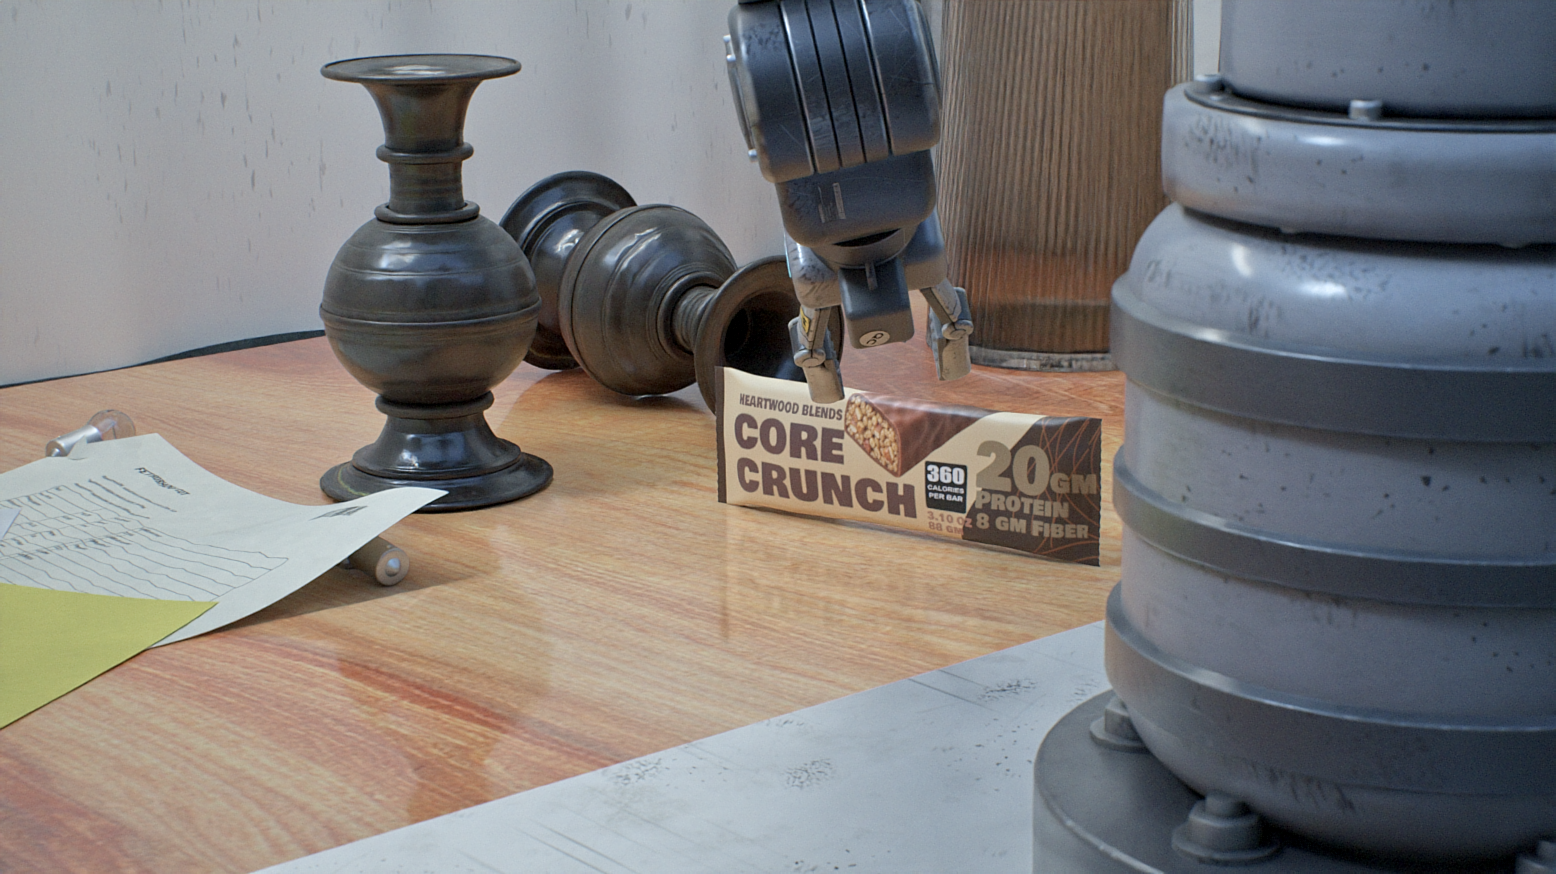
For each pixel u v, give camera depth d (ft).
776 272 4.280
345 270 3.925
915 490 3.738
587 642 3.353
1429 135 1.993
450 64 4.032
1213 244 2.127
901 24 2.809
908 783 2.731
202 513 3.926
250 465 4.195
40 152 4.711
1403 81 2.029
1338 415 2.019
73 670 3.257
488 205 5.348
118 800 2.863
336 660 3.295
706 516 3.895
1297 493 2.064
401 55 4.066
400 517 3.564
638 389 4.529
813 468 3.822
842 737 2.859
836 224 3.008
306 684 3.212
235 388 4.701
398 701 3.152
